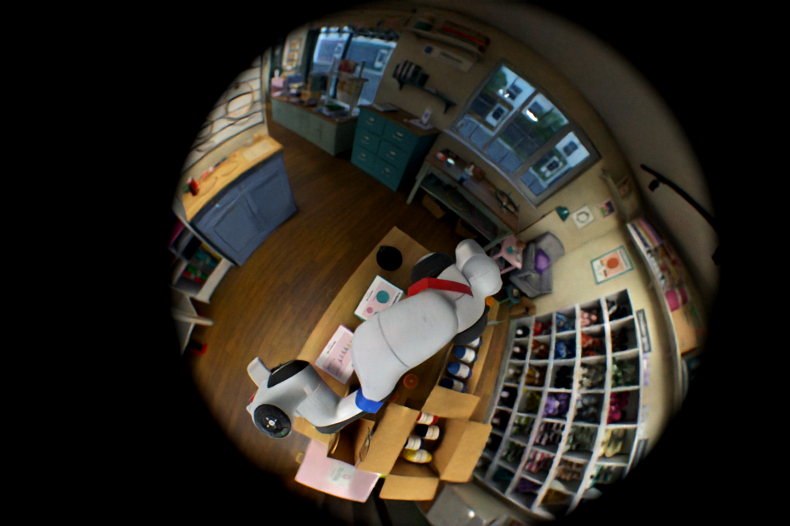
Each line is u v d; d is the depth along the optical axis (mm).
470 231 2415
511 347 1845
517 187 1921
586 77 379
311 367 212
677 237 441
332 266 1308
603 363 908
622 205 1118
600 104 544
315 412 154
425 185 1856
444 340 217
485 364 1697
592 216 1622
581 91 616
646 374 395
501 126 1456
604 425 392
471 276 345
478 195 1644
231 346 457
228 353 407
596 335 1121
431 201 2092
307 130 1432
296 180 1332
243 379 416
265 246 957
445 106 1348
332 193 1561
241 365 461
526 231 2368
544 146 1398
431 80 1138
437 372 704
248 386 421
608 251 1515
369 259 771
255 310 740
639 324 633
